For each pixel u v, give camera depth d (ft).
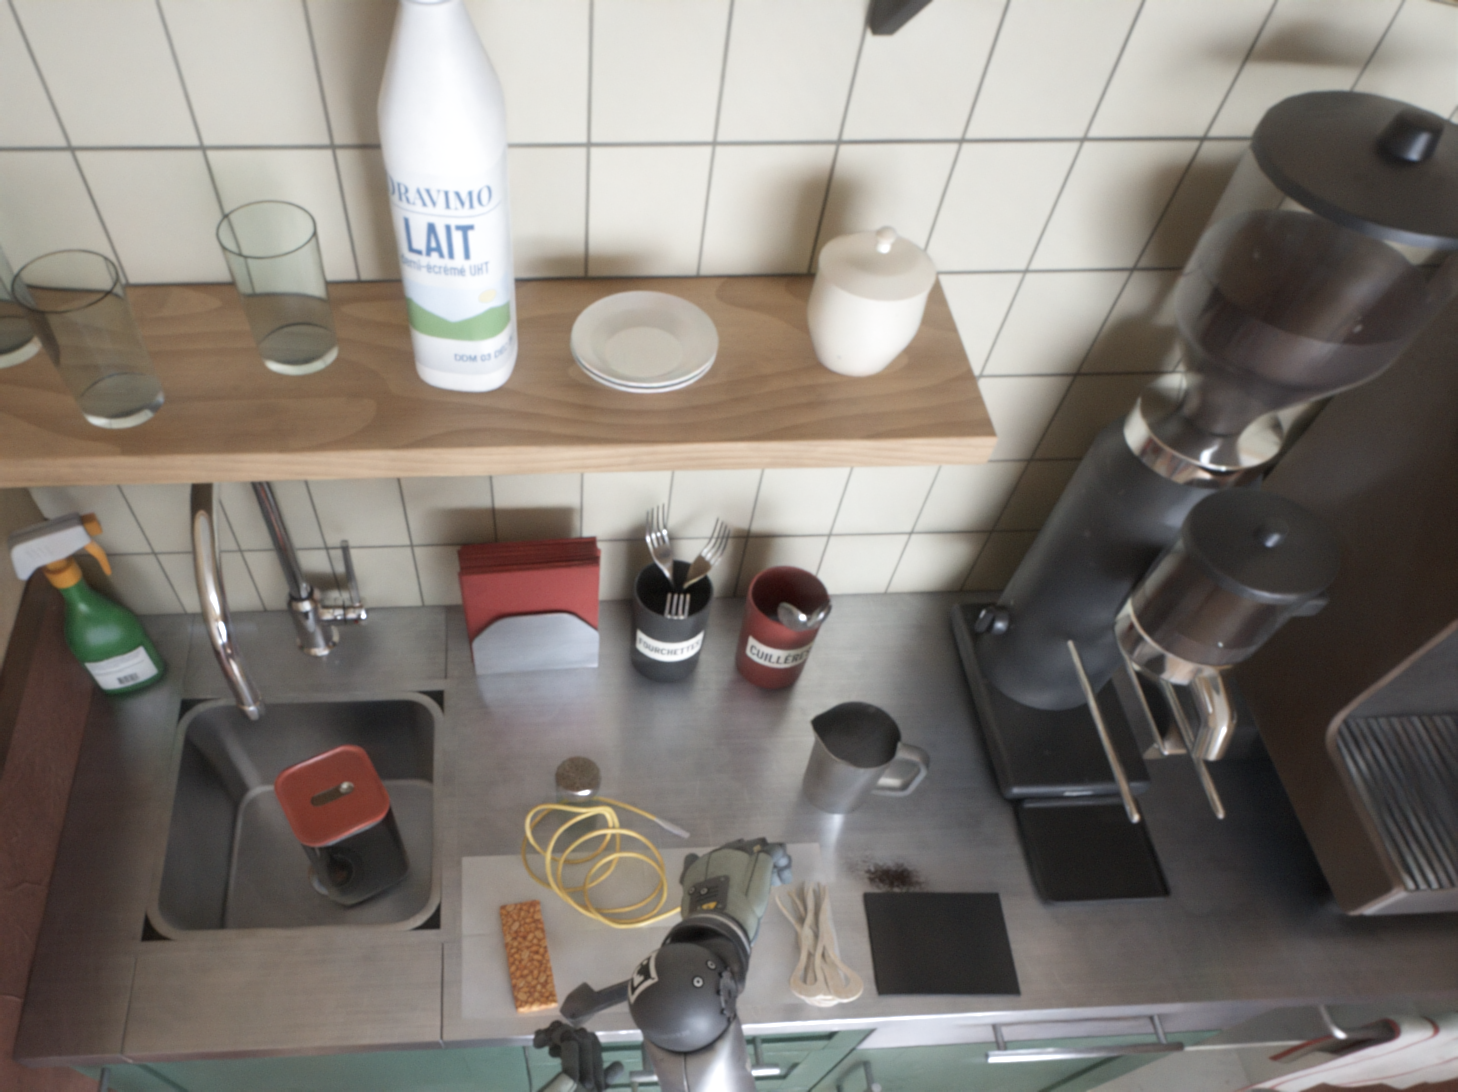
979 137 2.356
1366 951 3.172
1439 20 2.149
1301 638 3.183
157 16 2.054
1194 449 2.572
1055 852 3.306
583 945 3.130
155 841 3.271
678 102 2.252
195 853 3.503
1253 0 2.126
